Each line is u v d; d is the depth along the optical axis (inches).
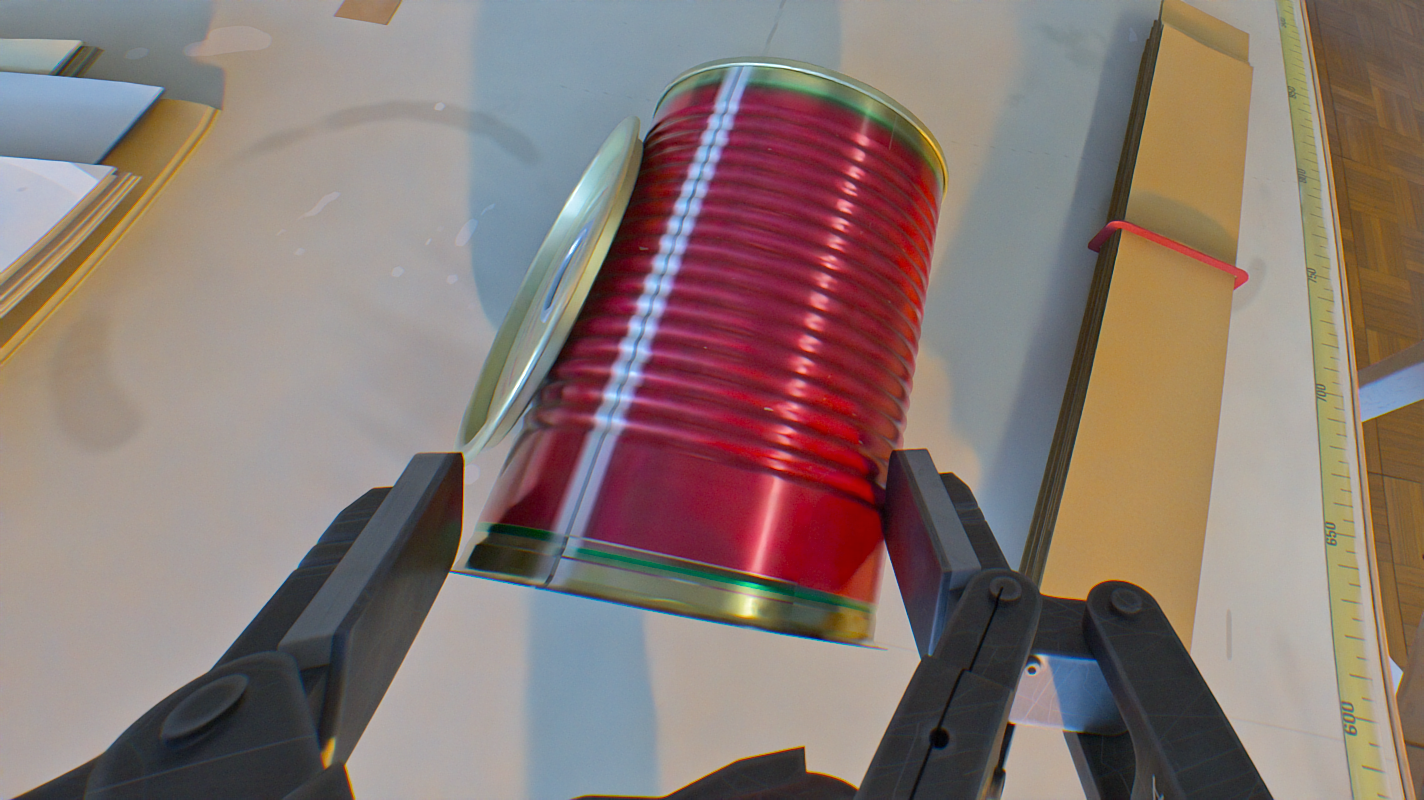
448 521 4.41
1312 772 7.22
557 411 5.03
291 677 3.01
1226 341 9.46
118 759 2.75
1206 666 7.58
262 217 7.56
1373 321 48.35
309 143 8.20
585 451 4.71
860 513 5.28
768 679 6.48
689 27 11.02
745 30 11.30
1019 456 8.58
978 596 4.08
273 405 6.61
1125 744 3.92
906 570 4.98
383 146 8.47
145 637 5.61
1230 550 8.48
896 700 6.66
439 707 5.74
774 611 4.41
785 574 4.58
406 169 8.40
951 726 3.03
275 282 7.23
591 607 6.43
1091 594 4.19
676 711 6.14
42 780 5.18
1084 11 13.78
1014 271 10.14
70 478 6.01
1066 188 11.24
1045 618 4.18
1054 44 13.03
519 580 4.15
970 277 9.89
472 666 5.94
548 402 5.18
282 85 8.51
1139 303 9.48
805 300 5.78
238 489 6.20
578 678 6.09
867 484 5.45
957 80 11.91
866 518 5.34
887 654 6.89
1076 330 9.84
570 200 8.19
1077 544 7.36
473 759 5.63
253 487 6.23
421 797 5.46
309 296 7.25
